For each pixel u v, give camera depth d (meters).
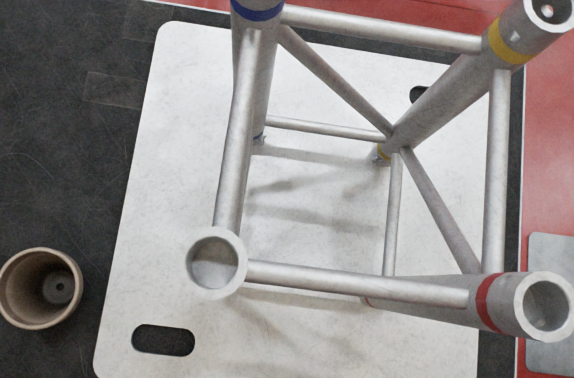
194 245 0.360
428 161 0.913
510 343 0.872
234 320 0.827
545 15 0.456
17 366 0.793
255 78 0.469
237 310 0.831
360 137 0.812
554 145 1.619
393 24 0.488
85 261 0.833
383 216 0.885
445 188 0.906
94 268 0.832
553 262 1.537
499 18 0.461
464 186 0.910
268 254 0.853
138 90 0.899
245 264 0.355
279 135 0.896
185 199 0.859
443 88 0.584
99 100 0.888
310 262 0.857
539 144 1.615
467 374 0.845
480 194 0.910
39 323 0.729
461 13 1.681
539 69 1.667
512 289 0.375
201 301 0.828
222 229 0.359
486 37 0.481
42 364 0.797
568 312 0.372
